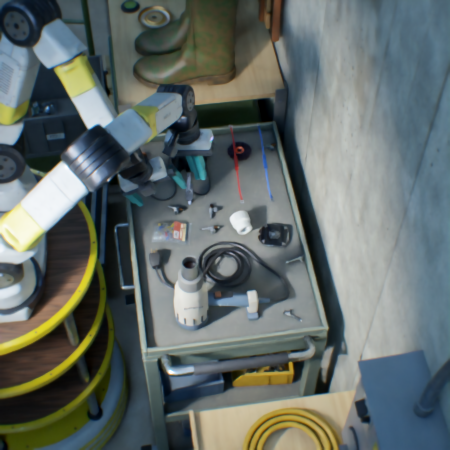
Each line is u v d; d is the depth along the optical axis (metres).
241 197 2.172
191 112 1.933
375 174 1.648
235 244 2.171
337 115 1.892
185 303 1.929
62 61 1.763
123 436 2.762
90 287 2.313
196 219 2.225
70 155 1.603
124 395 2.716
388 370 1.461
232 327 2.036
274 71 2.473
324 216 2.150
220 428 1.946
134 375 2.893
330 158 2.009
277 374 2.308
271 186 2.294
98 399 2.622
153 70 2.400
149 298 2.080
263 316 2.055
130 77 2.450
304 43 2.138
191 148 2.019
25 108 1.958
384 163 1.580
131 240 2.156
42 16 1.745
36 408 2.344
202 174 2.111
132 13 2.618
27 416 2.330
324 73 1.965
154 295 2.085
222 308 2.066
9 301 1.918
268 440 1.930
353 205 1.846
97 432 2.580
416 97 1.360
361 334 1.909
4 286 1.873
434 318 1.400
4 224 1.742
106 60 2.996
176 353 1.998
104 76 3.473
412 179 1.430
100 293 2.303
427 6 1.260
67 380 2.397
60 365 2.173
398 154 1.489
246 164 2.339
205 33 2.278
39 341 2.212
